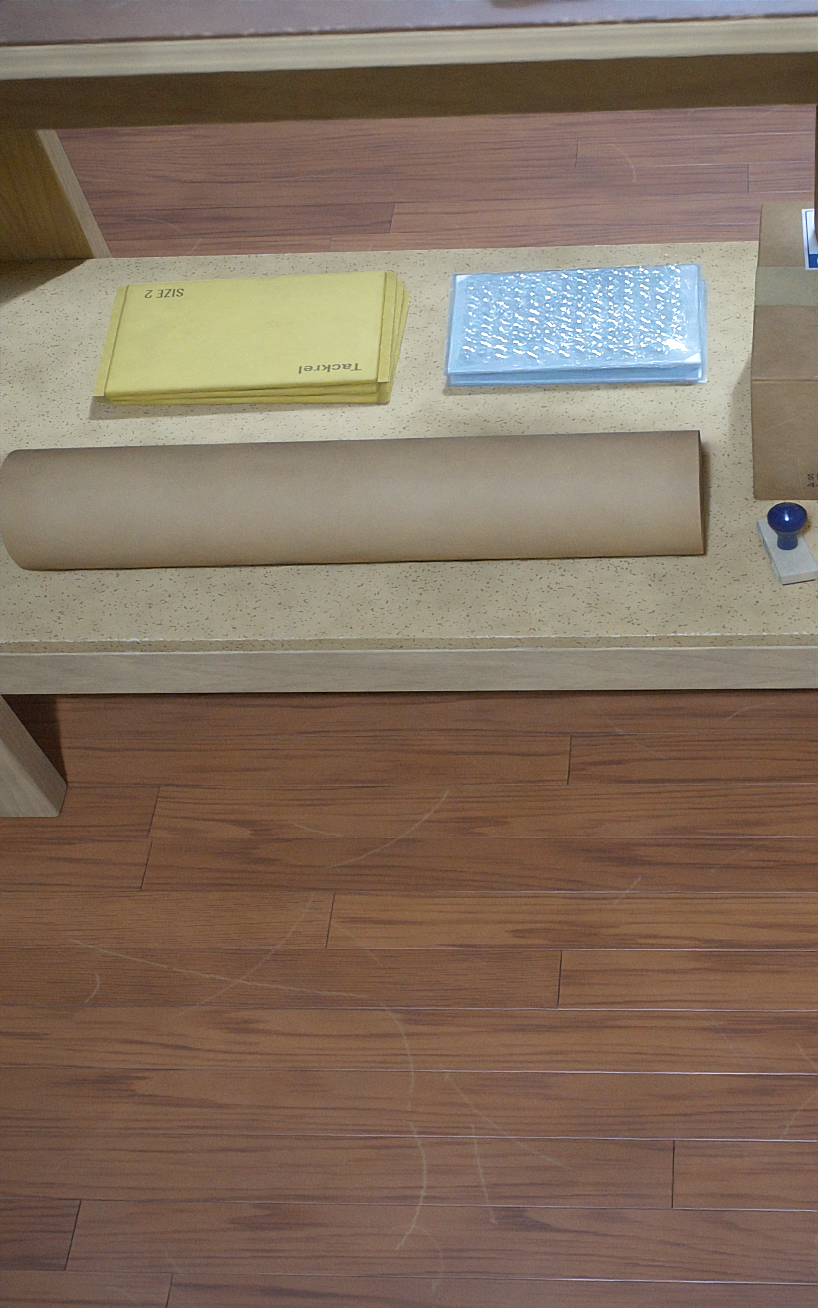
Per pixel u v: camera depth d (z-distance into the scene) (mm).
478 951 1440
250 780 1558
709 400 1476
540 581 1369
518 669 1377
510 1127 1348
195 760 1575
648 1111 1348
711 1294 1262
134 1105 1379
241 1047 1403
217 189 2069
